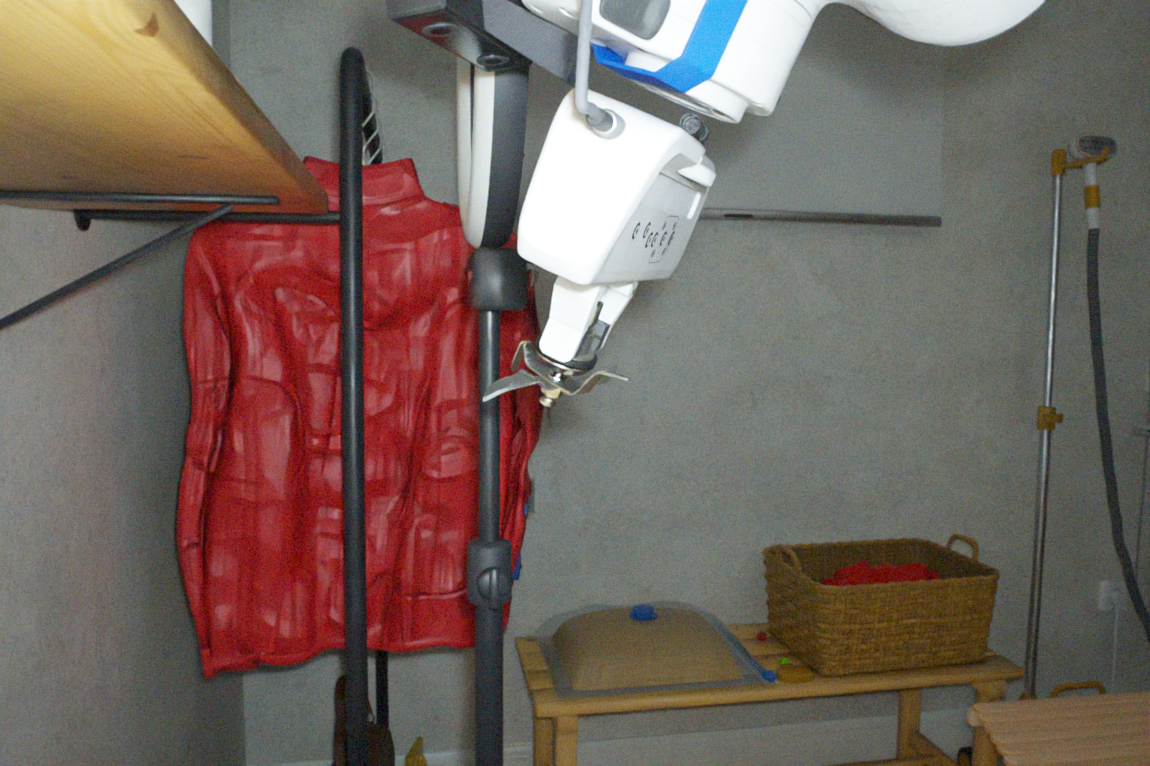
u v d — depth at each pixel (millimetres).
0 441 825
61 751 957
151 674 1299
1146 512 2397
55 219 957
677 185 448
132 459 1224
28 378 888
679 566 2164
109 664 1118
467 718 2101
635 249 413
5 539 833
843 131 2118
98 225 1092
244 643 1224
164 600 1374
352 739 1126
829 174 2120
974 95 2203
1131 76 2279
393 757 1815
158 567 1344
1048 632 2372
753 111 443
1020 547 2333
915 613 1833
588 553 2120
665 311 2105
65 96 387
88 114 426
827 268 2170
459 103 862
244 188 711
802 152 2104
